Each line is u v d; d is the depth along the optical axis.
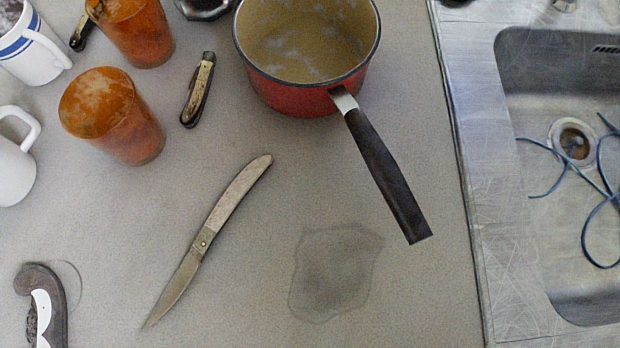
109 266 0.363
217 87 0.428
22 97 0.421
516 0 0.482
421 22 0.464
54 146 0.402
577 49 0.511
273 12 0.427
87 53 0.441
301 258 0.370
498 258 0.373
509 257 0.374
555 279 0.531
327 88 0.353
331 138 0.411
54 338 0.330
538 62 0.542
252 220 0.381
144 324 0.346
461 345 0.346
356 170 0.400
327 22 0.453
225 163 0.399
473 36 0.459
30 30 0.352
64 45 0.431
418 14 0.468
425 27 0.461
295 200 0.388
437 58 0.447
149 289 0.357
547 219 0.560
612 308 0.428
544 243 0.548
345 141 0.410
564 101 0.622
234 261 0.367
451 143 0.412
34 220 0.375
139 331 0.344
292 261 0.369
